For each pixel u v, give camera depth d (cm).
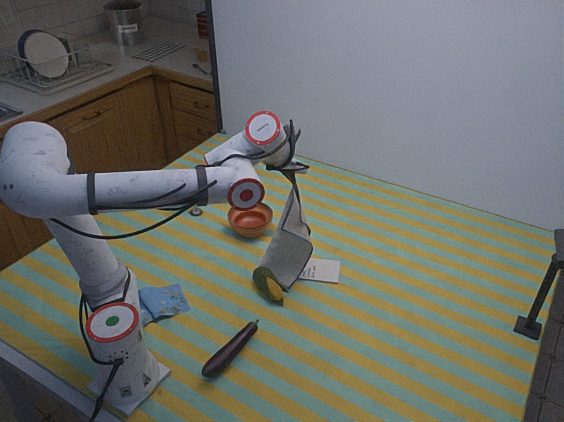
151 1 312.9
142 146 268.7
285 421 119.0
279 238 151.2
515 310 146.6
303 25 185.6
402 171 194.9
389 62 175.1
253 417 119.9
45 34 225.2
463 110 170.0
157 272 159.9
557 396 205.3
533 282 155.7
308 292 152.2
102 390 121.5
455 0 154.2
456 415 120.4
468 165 179.2
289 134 111.9
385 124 188.2
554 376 212.5
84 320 144.4
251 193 100.6
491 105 164.3
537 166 166.8
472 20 154.6
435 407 122.0
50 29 267.7
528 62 152.5
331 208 187.1
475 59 159.7
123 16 263.6
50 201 89.0
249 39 201.8
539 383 209.7
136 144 264.6
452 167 182.8
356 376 128.7
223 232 176.0
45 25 264.9
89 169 241.6
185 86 246.9
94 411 119.6
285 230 140.2
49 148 97.3
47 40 226.6
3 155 94.3
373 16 169.9
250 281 156.2
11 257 222.2
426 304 148.3
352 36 177.5
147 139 270.2
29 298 151.6
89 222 111.4
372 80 181.9
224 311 146.3
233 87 219.3
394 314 145.2
